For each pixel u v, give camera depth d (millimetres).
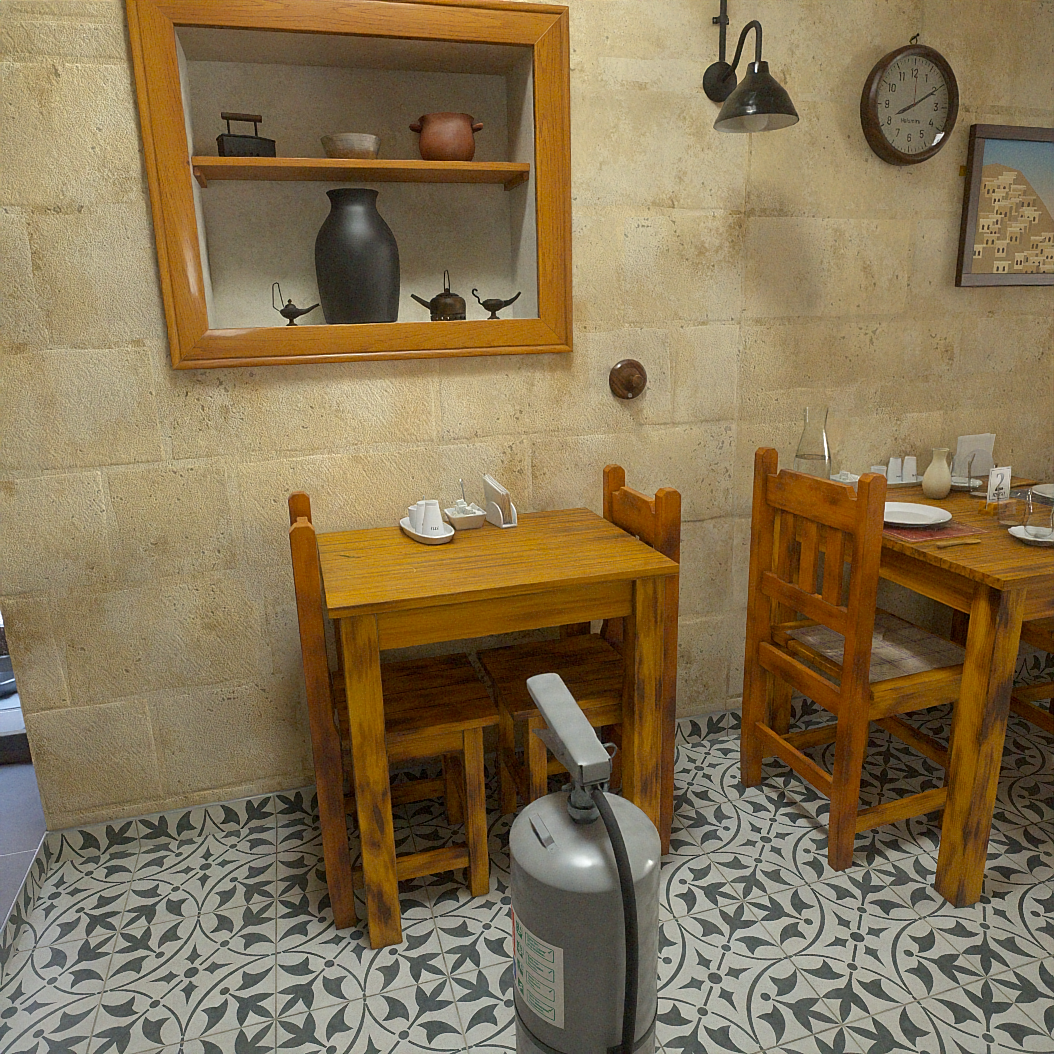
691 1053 1355
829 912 1664
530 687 1098
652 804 1712
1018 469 2464
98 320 1652
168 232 1631
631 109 1859
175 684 1879
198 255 1657
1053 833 1884
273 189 1882
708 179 1953
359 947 1610
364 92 1887
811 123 1995
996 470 1876
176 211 1626
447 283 2049
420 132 1882
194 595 1843
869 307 2171
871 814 1791
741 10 1878
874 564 1601
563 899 938
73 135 1561
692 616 2249
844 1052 1346
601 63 1816
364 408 1851
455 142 1820
